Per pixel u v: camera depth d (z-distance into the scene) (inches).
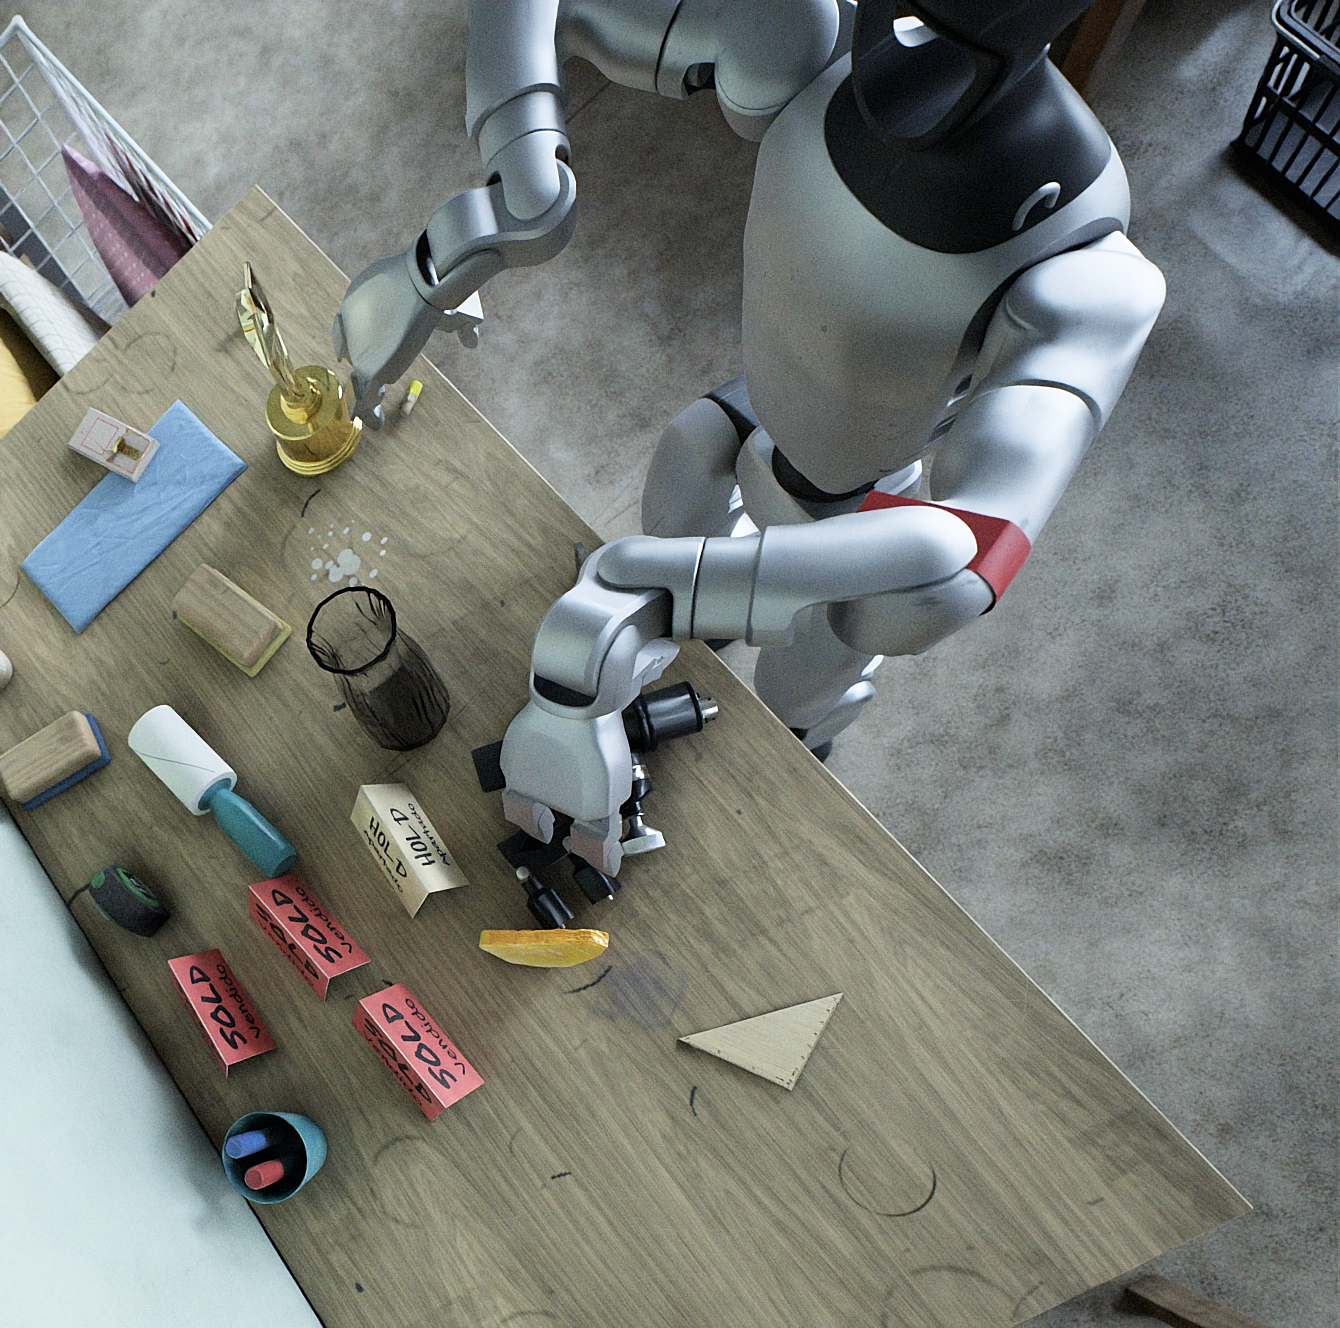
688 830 32.39
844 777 61.16
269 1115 34.99
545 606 34.92
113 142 53.69
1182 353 56.66
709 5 26.07
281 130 81.64
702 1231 31.09
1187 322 56.72
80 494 43.25
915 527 21.24
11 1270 23.69
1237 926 53.27
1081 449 21.53
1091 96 58.52
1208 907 53.82
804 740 51.57
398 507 37.44
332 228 78.87
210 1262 31.86
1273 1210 51.62
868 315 25.50
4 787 43.26
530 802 29.06
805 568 21.90
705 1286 30.91
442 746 35.86
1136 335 21.44
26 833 42.56
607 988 32.88
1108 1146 27.44
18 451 44.84
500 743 33.35
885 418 27.86
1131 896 55.15
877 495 22.11
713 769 32.28
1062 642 57.52
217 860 38.91
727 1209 30.88
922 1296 28.74
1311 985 51.90
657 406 67.72
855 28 21.54
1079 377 21.48
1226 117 56.95
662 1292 31.36
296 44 81.92
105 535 42.40
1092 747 56.49
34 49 55.16
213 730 39.55
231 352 40.99
